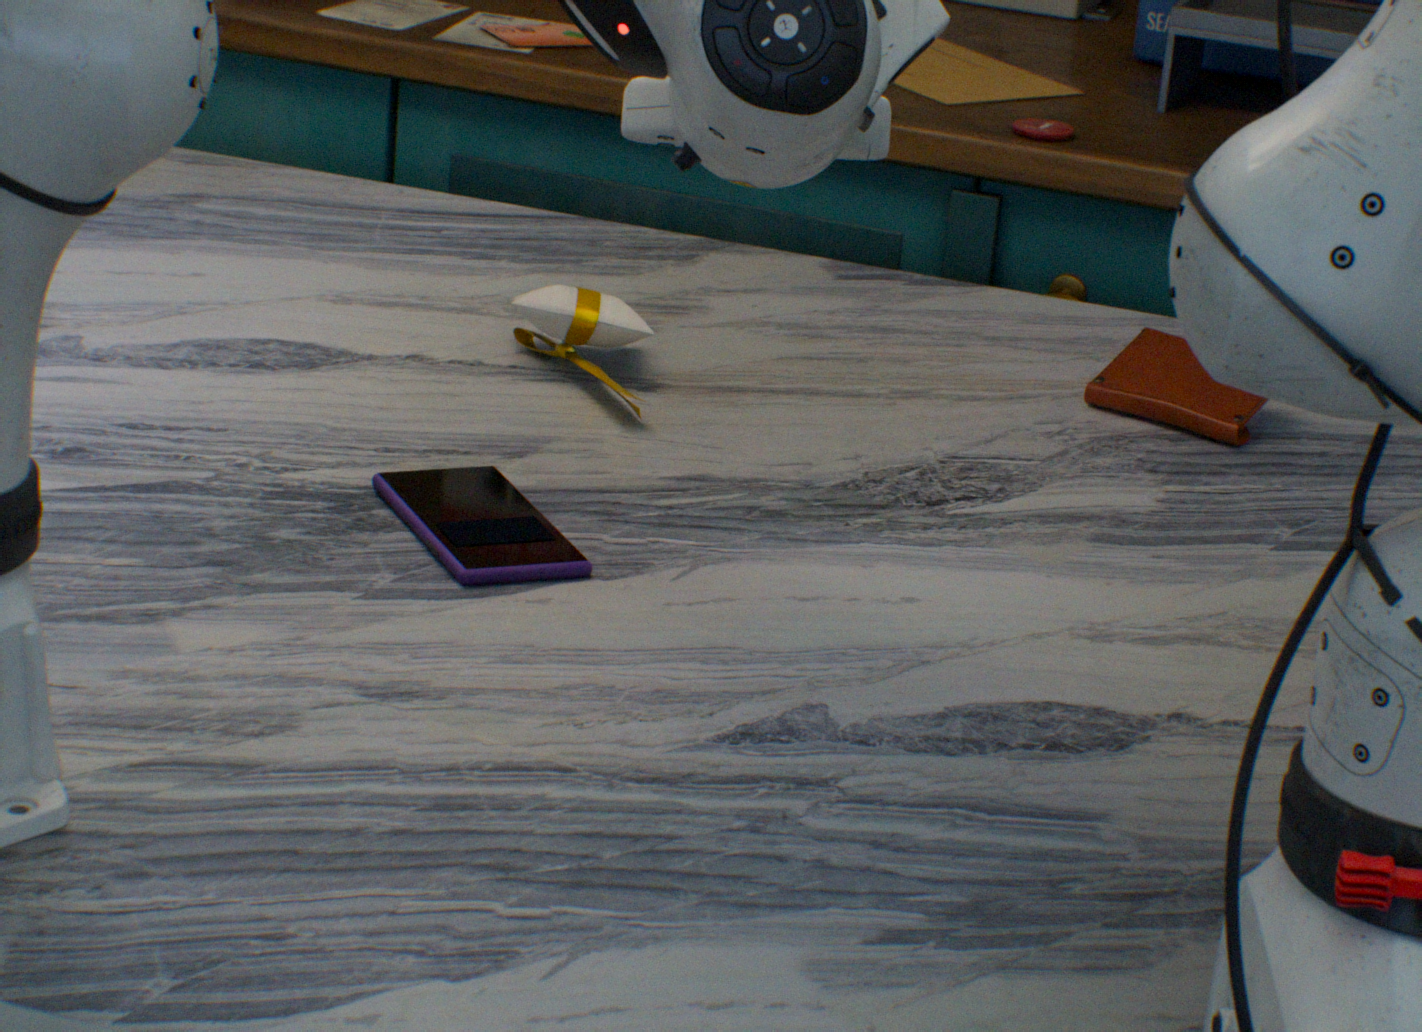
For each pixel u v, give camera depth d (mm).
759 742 1656
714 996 1414
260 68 2653
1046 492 2030
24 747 1511
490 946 1437
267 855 1497
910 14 1593
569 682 1704
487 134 2608
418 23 2647
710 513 1946
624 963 1434
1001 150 2463
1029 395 2201
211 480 1924
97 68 1387
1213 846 1592
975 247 2500
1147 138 2510
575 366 2174
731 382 2171
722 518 1940
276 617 1748
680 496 1968
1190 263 1254
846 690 1725
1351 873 1269
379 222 2440
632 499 1956
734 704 1696
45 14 1382
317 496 1916
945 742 1676
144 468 1933
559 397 2114
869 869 1537
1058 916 1510
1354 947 1287
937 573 1890
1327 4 2708
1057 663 1784
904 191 2516
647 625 1782
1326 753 1311
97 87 1390
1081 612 1854
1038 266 2500
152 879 1467
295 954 1416
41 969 1385
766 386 2170
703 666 1738
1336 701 1303
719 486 1989
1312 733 1323
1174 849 1585
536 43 2611
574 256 2404
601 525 1913
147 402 2037
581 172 2592
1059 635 1820
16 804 1504
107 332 2154
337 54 2607
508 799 1572
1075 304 2403
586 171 2591
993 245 2496
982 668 1768
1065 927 1501
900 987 1436
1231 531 1996
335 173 2657
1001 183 2492
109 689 1647
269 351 2147
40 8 1382
